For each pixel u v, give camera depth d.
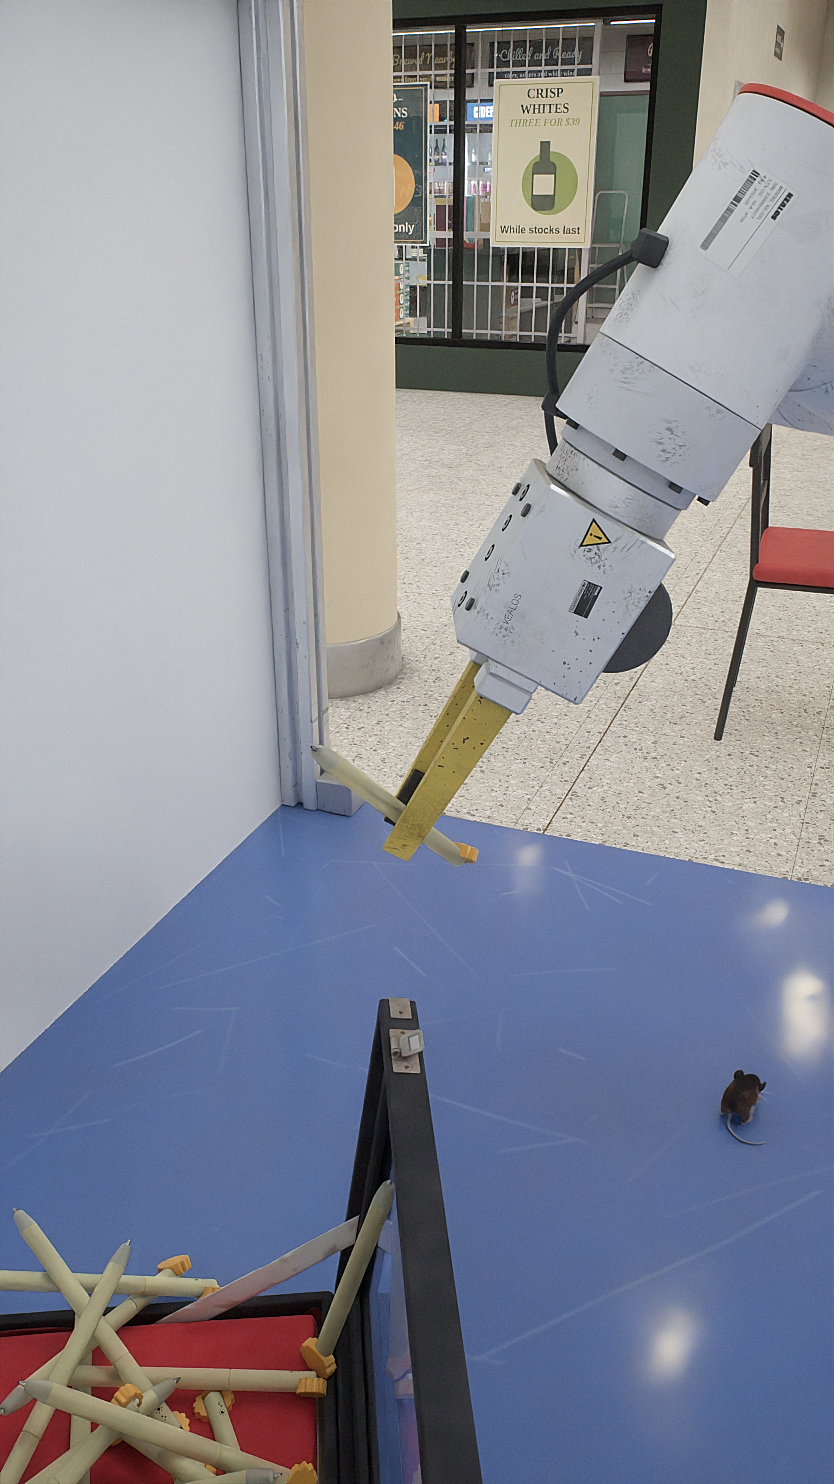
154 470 0.921
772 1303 0.677
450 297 8.580
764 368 0.453
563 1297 0.681
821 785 2.816
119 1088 0.841
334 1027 0.902
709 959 0.981
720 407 0.456
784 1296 0.682
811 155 0.421
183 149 0.892
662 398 0.455
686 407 0.455
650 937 1.010
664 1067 0.860
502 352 8.134
